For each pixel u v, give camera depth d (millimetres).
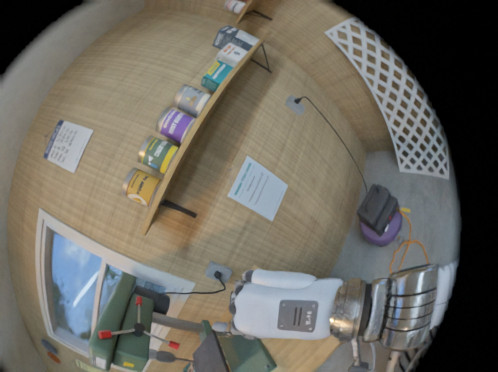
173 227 664
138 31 351
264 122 649
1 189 293
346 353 503
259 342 472
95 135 502
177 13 332
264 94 615
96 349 223
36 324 548
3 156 229
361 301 72
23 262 482
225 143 636
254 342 484
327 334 95
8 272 415
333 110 724
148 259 668
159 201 420
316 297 111
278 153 698
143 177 467
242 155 663
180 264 705
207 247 716
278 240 797
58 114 404
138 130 546
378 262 623
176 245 683
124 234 623
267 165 698
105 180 559
